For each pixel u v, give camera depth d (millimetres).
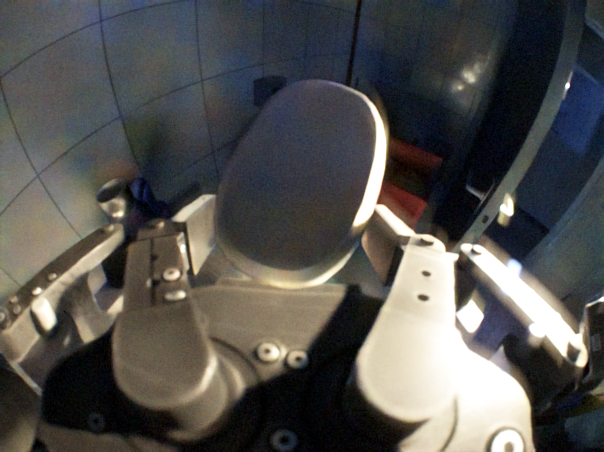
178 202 539
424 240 68
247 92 553
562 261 975
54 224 259
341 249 90
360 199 95
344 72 892
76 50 155
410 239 71
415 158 773
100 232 55
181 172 515
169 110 397
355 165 98
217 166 612
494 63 726
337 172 97
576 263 876
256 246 89
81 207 310
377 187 100
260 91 554
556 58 162
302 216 92
